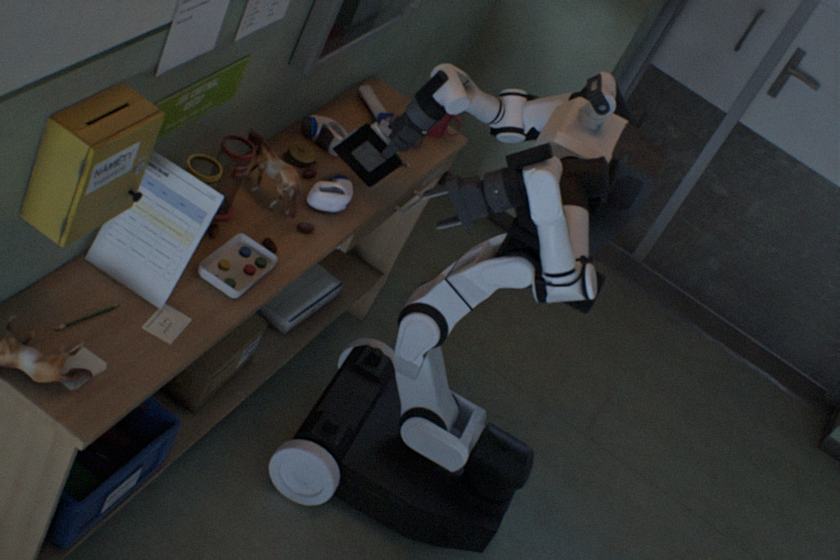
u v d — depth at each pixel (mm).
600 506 4277
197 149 3218
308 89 3656
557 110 3280
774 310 5242
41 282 2876
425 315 3560
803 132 4897
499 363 4608
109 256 2969
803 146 4919
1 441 2738
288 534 3686
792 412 5098
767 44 4824
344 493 3783
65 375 2656
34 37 2259
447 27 4509
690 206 5224
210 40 2879
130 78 2670
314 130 3663
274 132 3631
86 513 3100
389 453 3828
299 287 4052
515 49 4898
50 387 2672
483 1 4712
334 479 3691
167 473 3675
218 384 3618
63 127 2462
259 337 3720
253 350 3753
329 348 4317
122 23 2499
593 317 5036
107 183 2586
